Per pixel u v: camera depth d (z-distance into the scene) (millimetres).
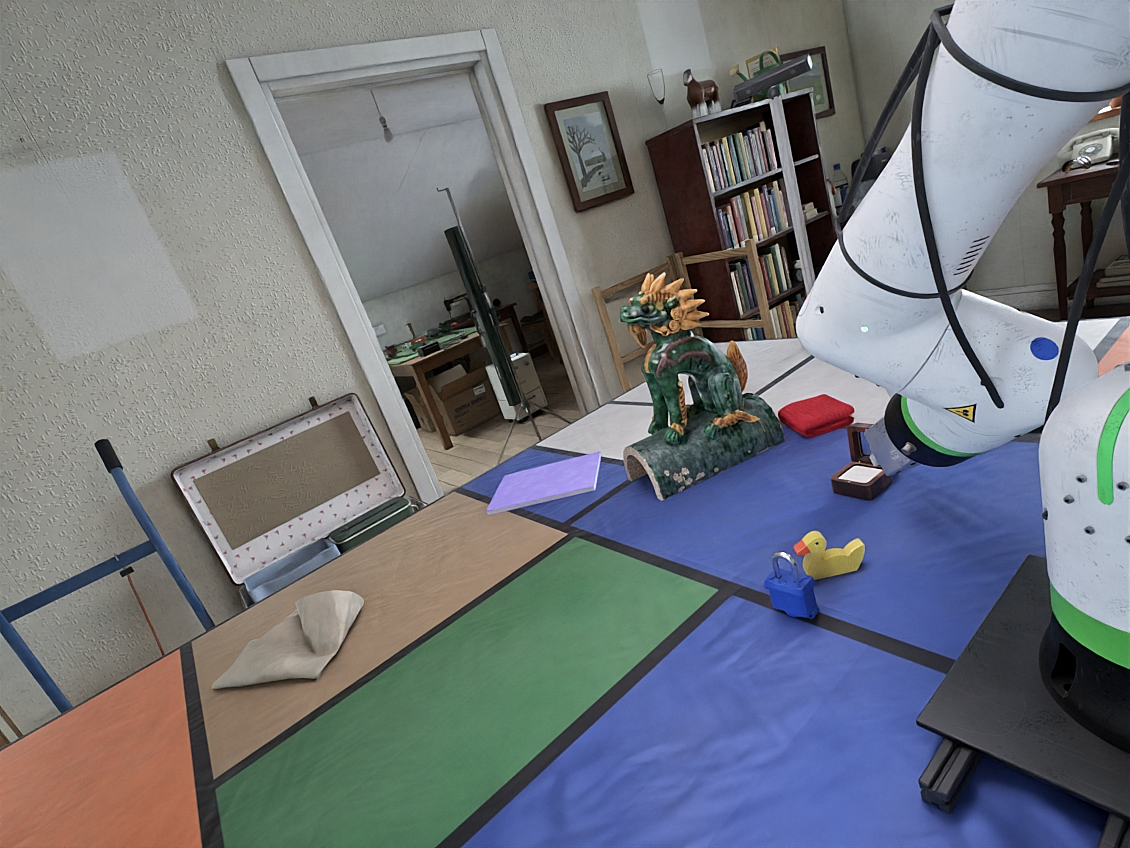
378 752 668
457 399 4848
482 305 3179
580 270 2472
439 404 4847
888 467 712
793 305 2942
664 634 694
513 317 6211
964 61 340
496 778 581
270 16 1757
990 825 408
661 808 497
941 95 368
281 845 592
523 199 2319
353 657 865
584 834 498
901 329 494
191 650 1058
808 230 3102
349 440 1942
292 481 1844
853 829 434
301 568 1656
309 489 1867
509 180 2325
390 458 2064
